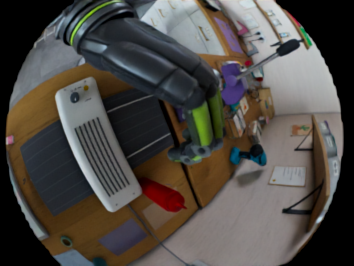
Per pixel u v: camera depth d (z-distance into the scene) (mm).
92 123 271
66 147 258
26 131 192
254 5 692
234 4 866
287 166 551
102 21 54
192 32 904
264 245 267
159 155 469
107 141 292
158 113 424
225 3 931
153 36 69
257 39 983
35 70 580
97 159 276
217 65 671
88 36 55
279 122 1098
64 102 225
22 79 457
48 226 196
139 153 383
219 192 659
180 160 115
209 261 312
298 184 401
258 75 997
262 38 926
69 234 244
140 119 387
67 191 248
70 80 283
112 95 335
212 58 658
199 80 76
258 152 547
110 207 286
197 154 99
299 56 702
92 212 314
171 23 979
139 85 70
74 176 266
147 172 439
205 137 85
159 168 467
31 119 205
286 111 1147
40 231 146
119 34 60
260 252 250
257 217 403
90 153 265
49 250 140
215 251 346
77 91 244
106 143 291
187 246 413
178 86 66
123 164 315
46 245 144
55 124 238
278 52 227
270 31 810
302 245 121
